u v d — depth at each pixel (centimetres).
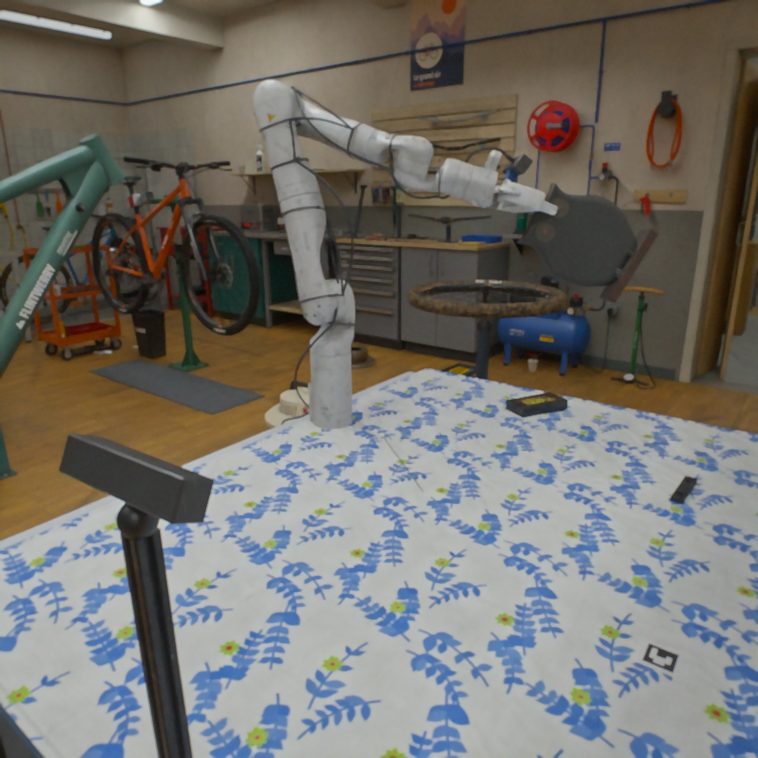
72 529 92.6
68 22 586.9
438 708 59.9
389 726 57.9
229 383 403.5
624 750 55.0
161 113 681.3
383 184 513.1
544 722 58.2
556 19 396.3
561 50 399.2
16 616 73.1
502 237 451.6
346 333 128.8
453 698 61.1
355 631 70.8
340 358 128.0
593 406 145.5
